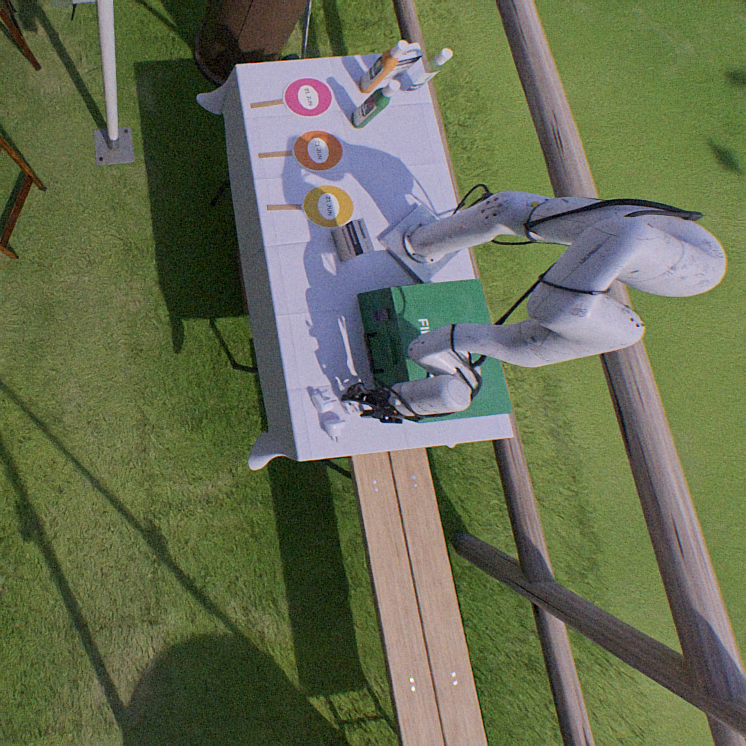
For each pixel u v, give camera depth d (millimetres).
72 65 2042
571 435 1765
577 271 600
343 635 1634
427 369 844
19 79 2024
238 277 1874
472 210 921
